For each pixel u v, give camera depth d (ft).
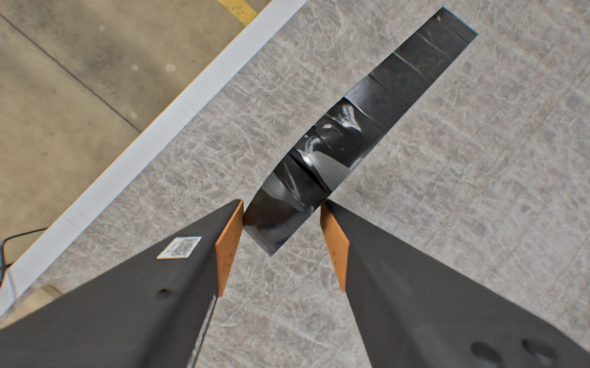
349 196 0.955
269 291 0.934
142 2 3.138
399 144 0.968
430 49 0.378
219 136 0.901
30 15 3.018
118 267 0.196
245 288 0.925
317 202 0.311
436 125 0.981
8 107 3.023
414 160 0.976
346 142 0.312
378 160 0.962
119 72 3.135
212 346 0.919
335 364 0.968
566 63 1.029
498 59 0.999
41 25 3.033
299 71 0.923
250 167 0.915
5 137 3.029
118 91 3.140
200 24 3.214
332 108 0.322
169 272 0.191
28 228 3.082
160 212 0.888
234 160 0.908
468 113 0.993
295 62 0.920
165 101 3.198
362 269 0.221
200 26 3.214
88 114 3.113
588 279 1.068
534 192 1.031
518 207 1.026
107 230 0.872
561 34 1.023
